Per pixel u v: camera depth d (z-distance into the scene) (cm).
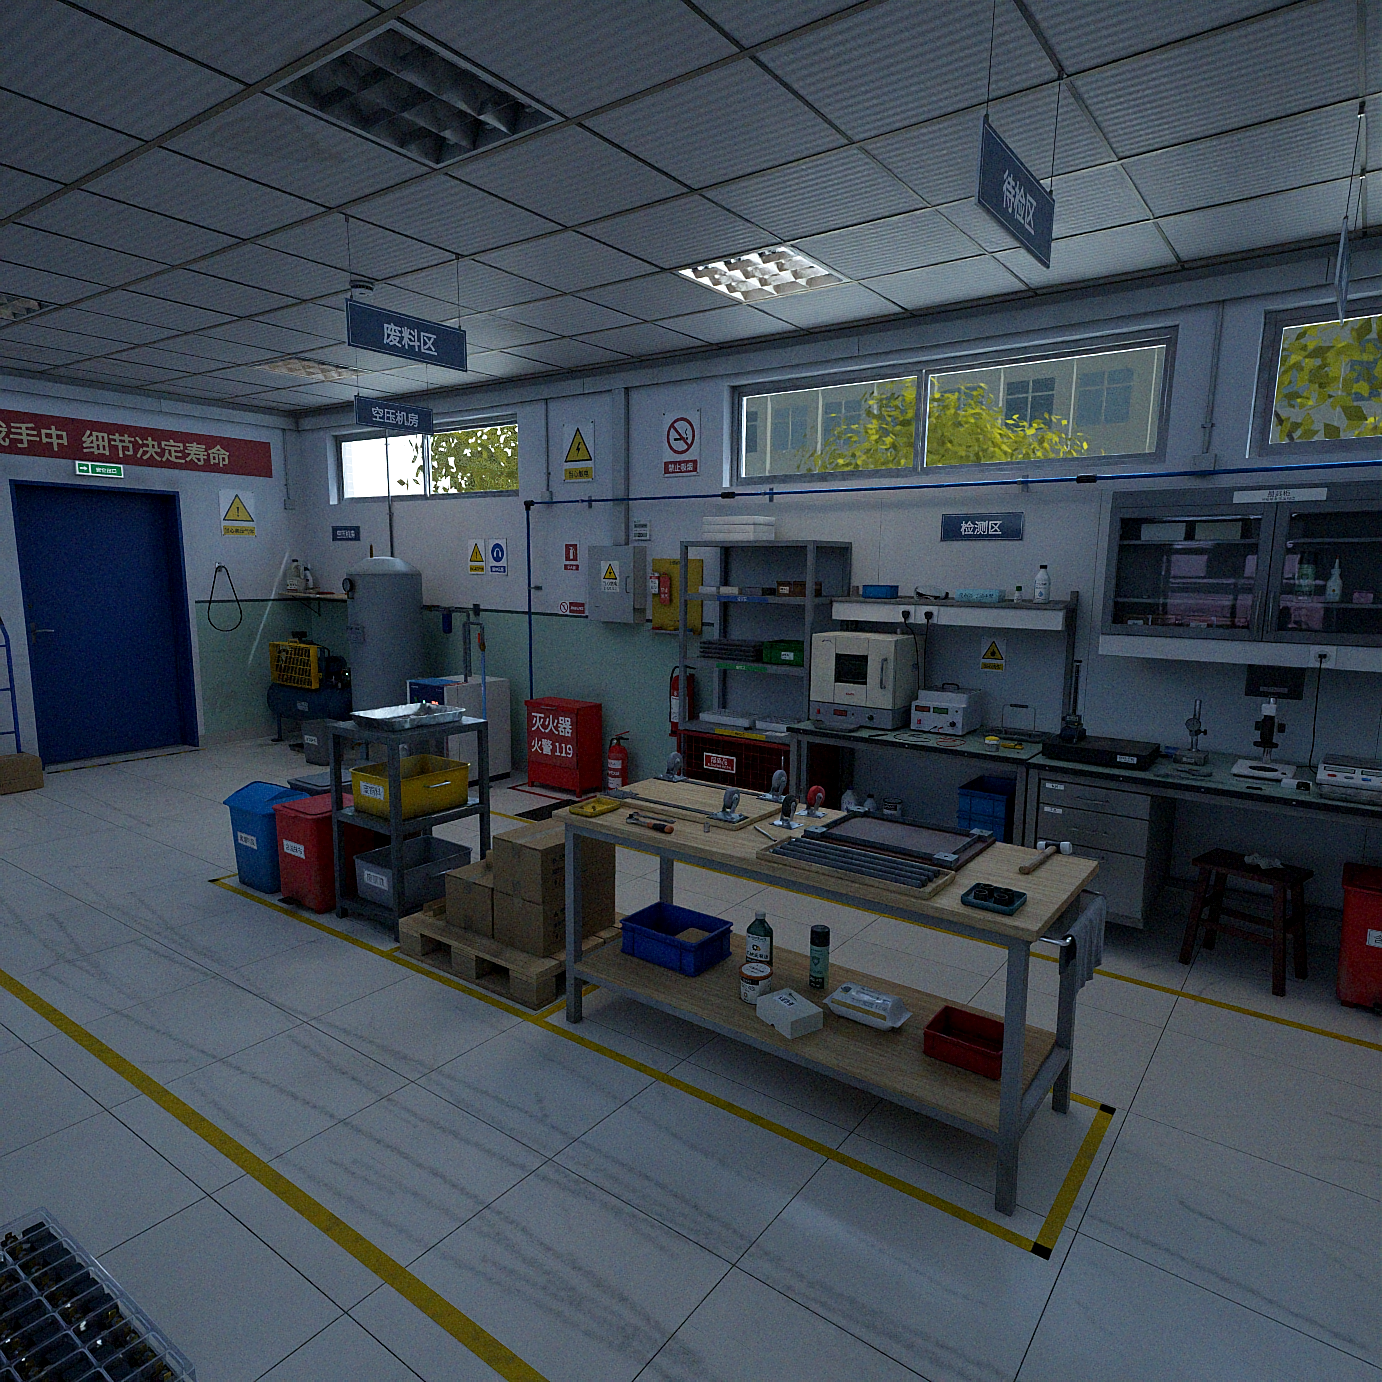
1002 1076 222.2
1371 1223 227.8
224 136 276.9
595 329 492.5
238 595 773.3
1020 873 248.3
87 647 705.4
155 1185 235.0
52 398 656.8
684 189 307.7
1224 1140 257.3
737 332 494.9
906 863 245.9
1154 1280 207.6
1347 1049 307.0
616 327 486.4
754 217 331.3
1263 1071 292.3
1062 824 376.2
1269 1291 205.9
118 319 495.4
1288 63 233.5
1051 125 262.9
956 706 428.1
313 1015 318.8
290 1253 212.2
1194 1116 267.7
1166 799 385.2
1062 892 234.5
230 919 402.0
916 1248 214.7
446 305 450.9
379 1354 186.2
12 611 649.4
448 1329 191.7
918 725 440.6
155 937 383.4
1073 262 379.0
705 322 474.5
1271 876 343.2
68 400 664.5
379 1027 310.7
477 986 340.1
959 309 447.0
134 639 730.8
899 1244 215.8
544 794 615.7
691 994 289.3
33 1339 97.8
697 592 561.8
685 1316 195.0
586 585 619.4
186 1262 210.1
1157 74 237.3
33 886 442.0
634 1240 215.8
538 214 330.3
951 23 214.5
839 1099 271.7
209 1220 222.8
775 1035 265.2
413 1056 292.9
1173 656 385.5
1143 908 363.7
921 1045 261.0
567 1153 246.2
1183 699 408.7
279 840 415.1
